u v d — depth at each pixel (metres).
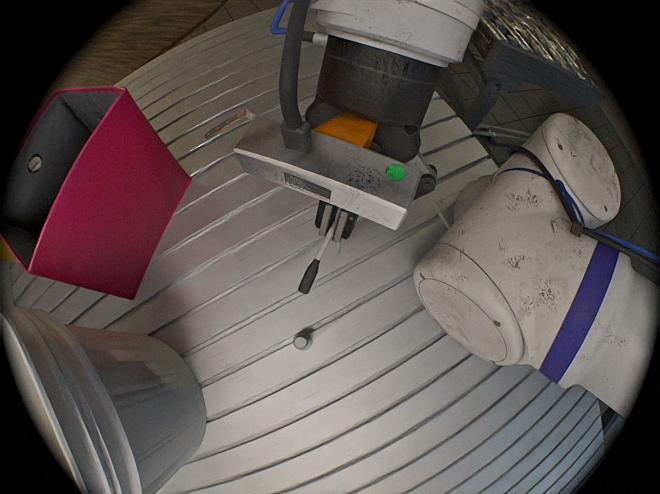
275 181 0.155
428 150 0.565
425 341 0.491
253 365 0.477
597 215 0.238
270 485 0.431
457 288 0.249
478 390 0.473
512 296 0.220
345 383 0.475
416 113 0.160
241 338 0.486
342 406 0.467
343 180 0.132
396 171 0.132
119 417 0.218
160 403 0.315
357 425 0.471
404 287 0.508
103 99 0.306
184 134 0.570
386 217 0.142
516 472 0.432
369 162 0.134
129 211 0.398
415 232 0.529
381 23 0.107
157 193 0.450
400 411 0.466
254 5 1.854
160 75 0.612
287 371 0.477
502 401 0.468
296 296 0.514
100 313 0.484
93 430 0.168
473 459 0.444
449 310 0.299
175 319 0.494
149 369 0.341
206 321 0.490
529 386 0.473
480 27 0.921
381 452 0.450
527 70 0.877
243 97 0.586
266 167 0.142
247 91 0.590
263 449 0.447
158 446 0.268
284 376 0.475
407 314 0.511
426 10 0.096
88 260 0.333
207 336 0.485
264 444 0.449
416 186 0.132
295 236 0.522
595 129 1.704
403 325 0.496
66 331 0.219
